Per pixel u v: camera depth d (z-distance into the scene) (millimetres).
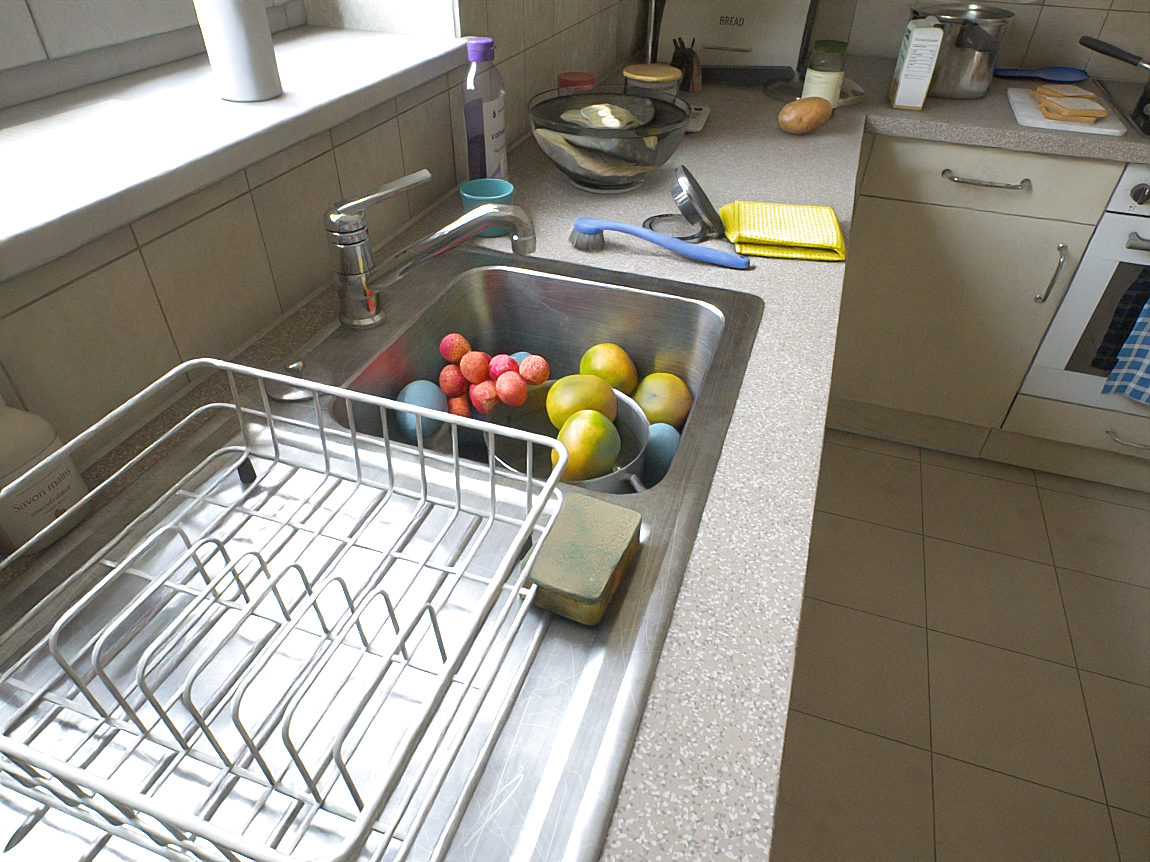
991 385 1877
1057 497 1961
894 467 2045
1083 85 1823
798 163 1318
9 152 661
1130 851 1261
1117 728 1440
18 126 721
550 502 618
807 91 1520
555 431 904
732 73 1721
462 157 1184
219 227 732
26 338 571
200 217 707
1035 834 1280
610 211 1125
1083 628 1627
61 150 667
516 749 453
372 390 793
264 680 487
